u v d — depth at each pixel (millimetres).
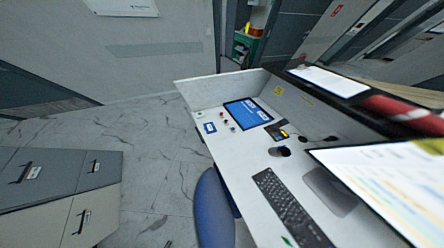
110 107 1552
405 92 1046
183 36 1136
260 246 320
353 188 327
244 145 543
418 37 3304
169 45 1159
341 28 1921
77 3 727
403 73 2113
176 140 1251
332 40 2151
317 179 446
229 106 687
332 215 377
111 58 1083
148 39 1050
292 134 606
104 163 878
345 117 395
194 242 734
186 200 884
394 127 262
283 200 385
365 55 3810
